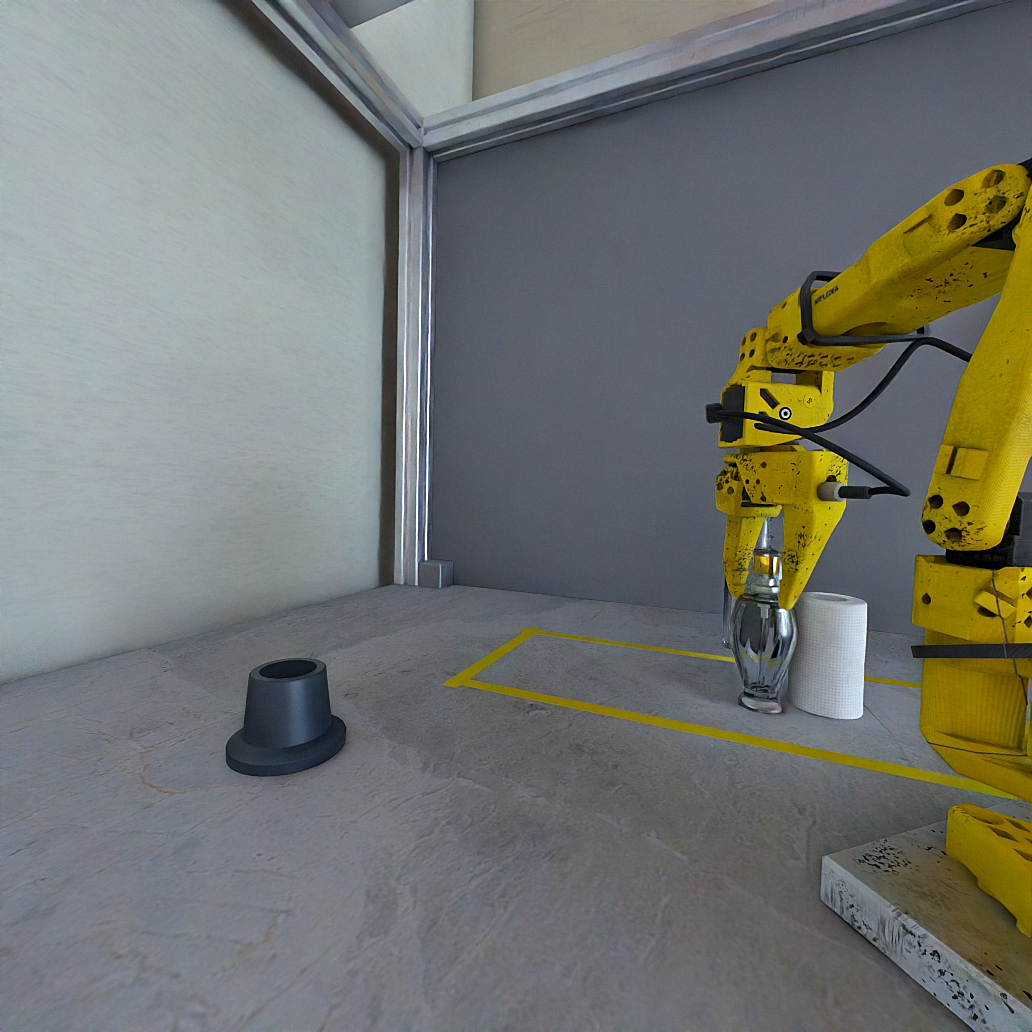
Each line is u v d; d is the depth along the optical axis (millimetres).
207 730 292
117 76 428
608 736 296
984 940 144
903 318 246
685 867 193
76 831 205
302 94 606
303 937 159
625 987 146
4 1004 137
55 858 190
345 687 359
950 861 175
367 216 719
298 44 550
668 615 596
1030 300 164
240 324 543
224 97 516
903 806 235
